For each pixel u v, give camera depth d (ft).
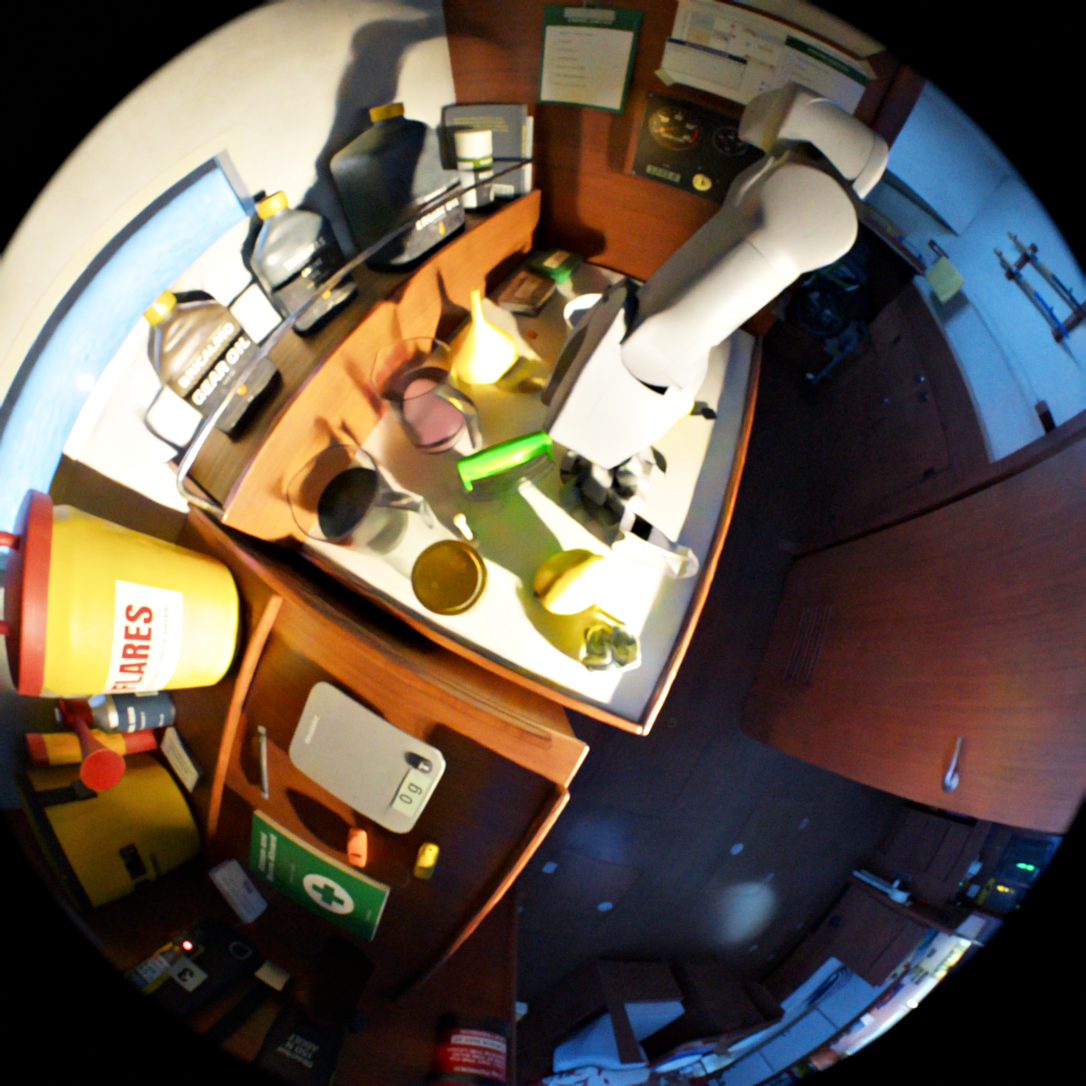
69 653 0.270
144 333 0.596
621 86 0.673
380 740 0.982
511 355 1.673
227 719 0.926
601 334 0.624
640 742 3.841
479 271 1.673
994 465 1.147
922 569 1.922
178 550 0.862
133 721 0.655
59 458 0.394
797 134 0.183
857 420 3.815
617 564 1.523
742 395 1.806
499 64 0.636
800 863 3.122
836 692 2.472
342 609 1.279
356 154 0.677
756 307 0.515
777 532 4.602
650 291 0.579
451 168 1.419
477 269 1.643
